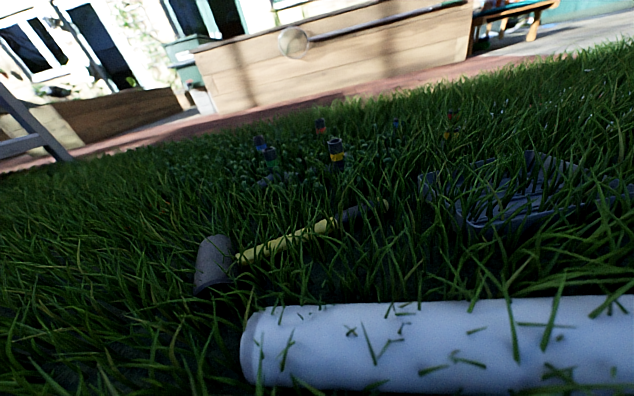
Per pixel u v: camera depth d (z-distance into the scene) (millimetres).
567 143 359
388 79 1819
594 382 126
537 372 131
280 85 1987
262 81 1972
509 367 134
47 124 2263
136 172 738
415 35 1746
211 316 202
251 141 789
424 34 1741
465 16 1669
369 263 260
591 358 128
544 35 2182
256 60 1877
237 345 233
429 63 1855
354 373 152
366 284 215
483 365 135
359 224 357
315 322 175
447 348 145
